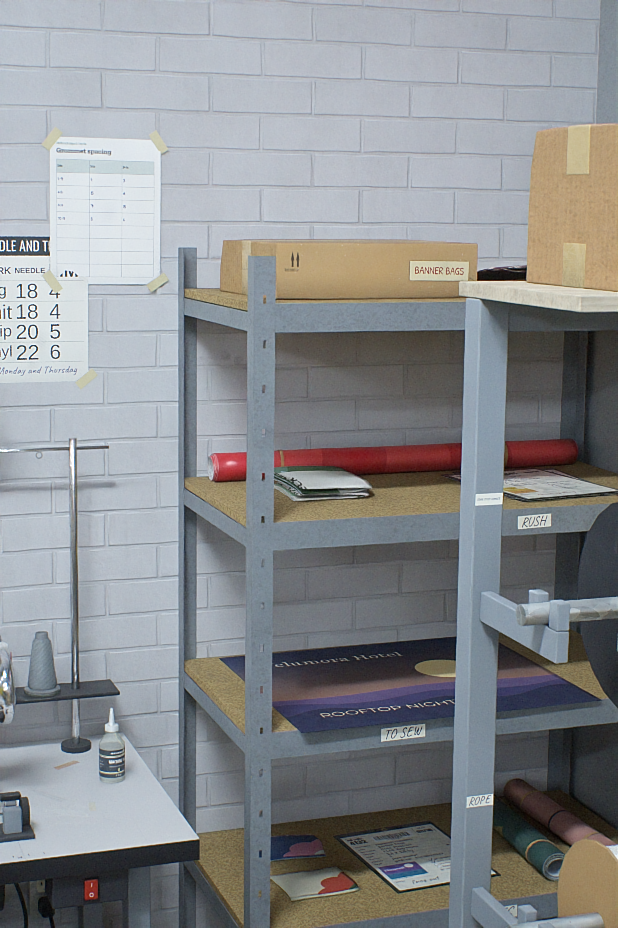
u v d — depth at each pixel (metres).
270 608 2.807
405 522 2.871
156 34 3.087
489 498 1.928
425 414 3.399
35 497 3.147
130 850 2.687
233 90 3.154
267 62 3.168
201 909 3.401
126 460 3.197
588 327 1.943
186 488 3.197
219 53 3.134
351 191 3.268
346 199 3.267
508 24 3.326
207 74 3.132
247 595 2.818
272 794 3.415
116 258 3.123
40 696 3.091
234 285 3.013
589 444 3.509
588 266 1.782
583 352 3.473
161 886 3.362
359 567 3.402
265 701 2.831
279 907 3.019
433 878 3.151
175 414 3.216
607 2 3.361
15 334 3.084
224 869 3.188
